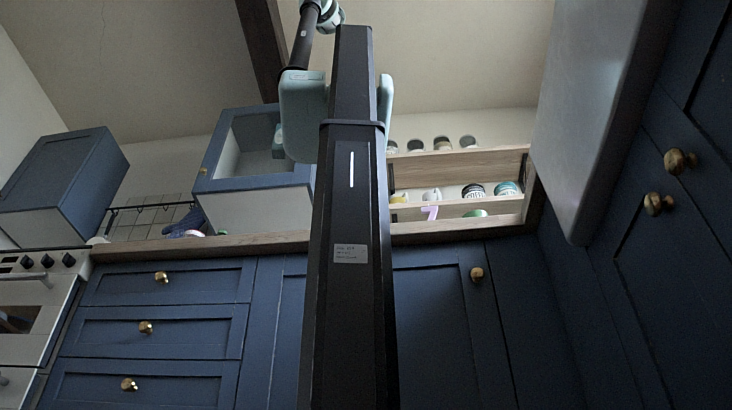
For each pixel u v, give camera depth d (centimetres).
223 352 94.7
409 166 194.4
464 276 102.6
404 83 231.5
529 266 102.5
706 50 40.4
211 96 234.4
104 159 216.0
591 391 76.5
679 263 50.0
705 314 44.9
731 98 38.5
